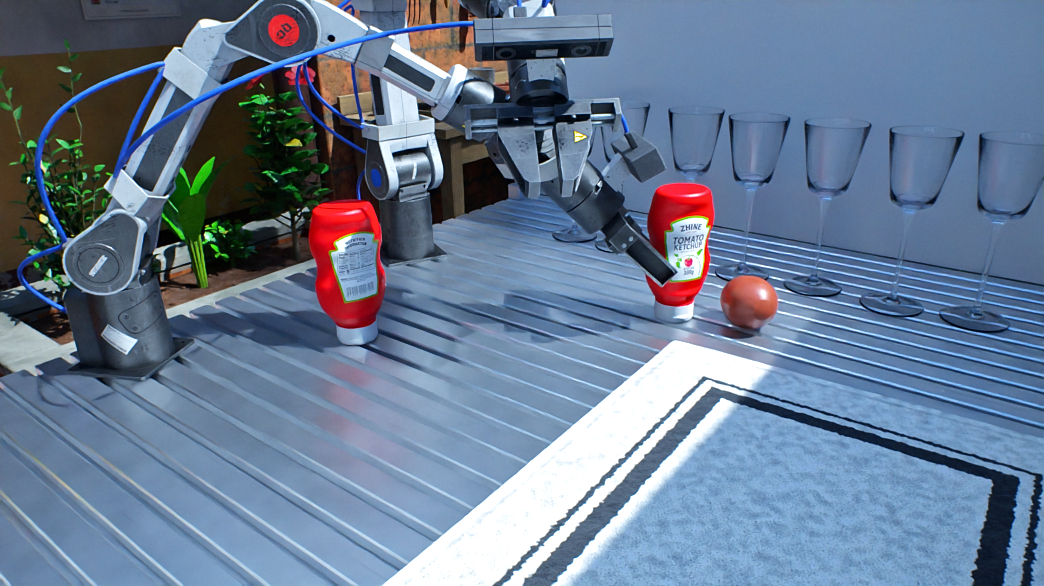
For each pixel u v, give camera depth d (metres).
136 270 0.706
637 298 0.906
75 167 1.730
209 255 2.267
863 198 1.022
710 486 0.557
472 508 0.546
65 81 3.192
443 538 0.509
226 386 0.737
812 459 0.587
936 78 0.921
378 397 0.698
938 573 0.471
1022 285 0.923
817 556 0.487
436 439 0.629
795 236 1.099
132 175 0.682
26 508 0.553
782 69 1.032
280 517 0.539
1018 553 0.487
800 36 1.004
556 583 0.469
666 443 0.611
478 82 0.722
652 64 1.151
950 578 0.467
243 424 0.661
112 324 0.725
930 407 0.662
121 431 0.664
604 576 0.474
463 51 3.137
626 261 1.028
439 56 3.030
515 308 0.887
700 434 0.622
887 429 0.624
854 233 1.045
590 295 0.917
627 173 0.775
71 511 0.549
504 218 1.232
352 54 0.679
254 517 0.541
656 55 1.142
